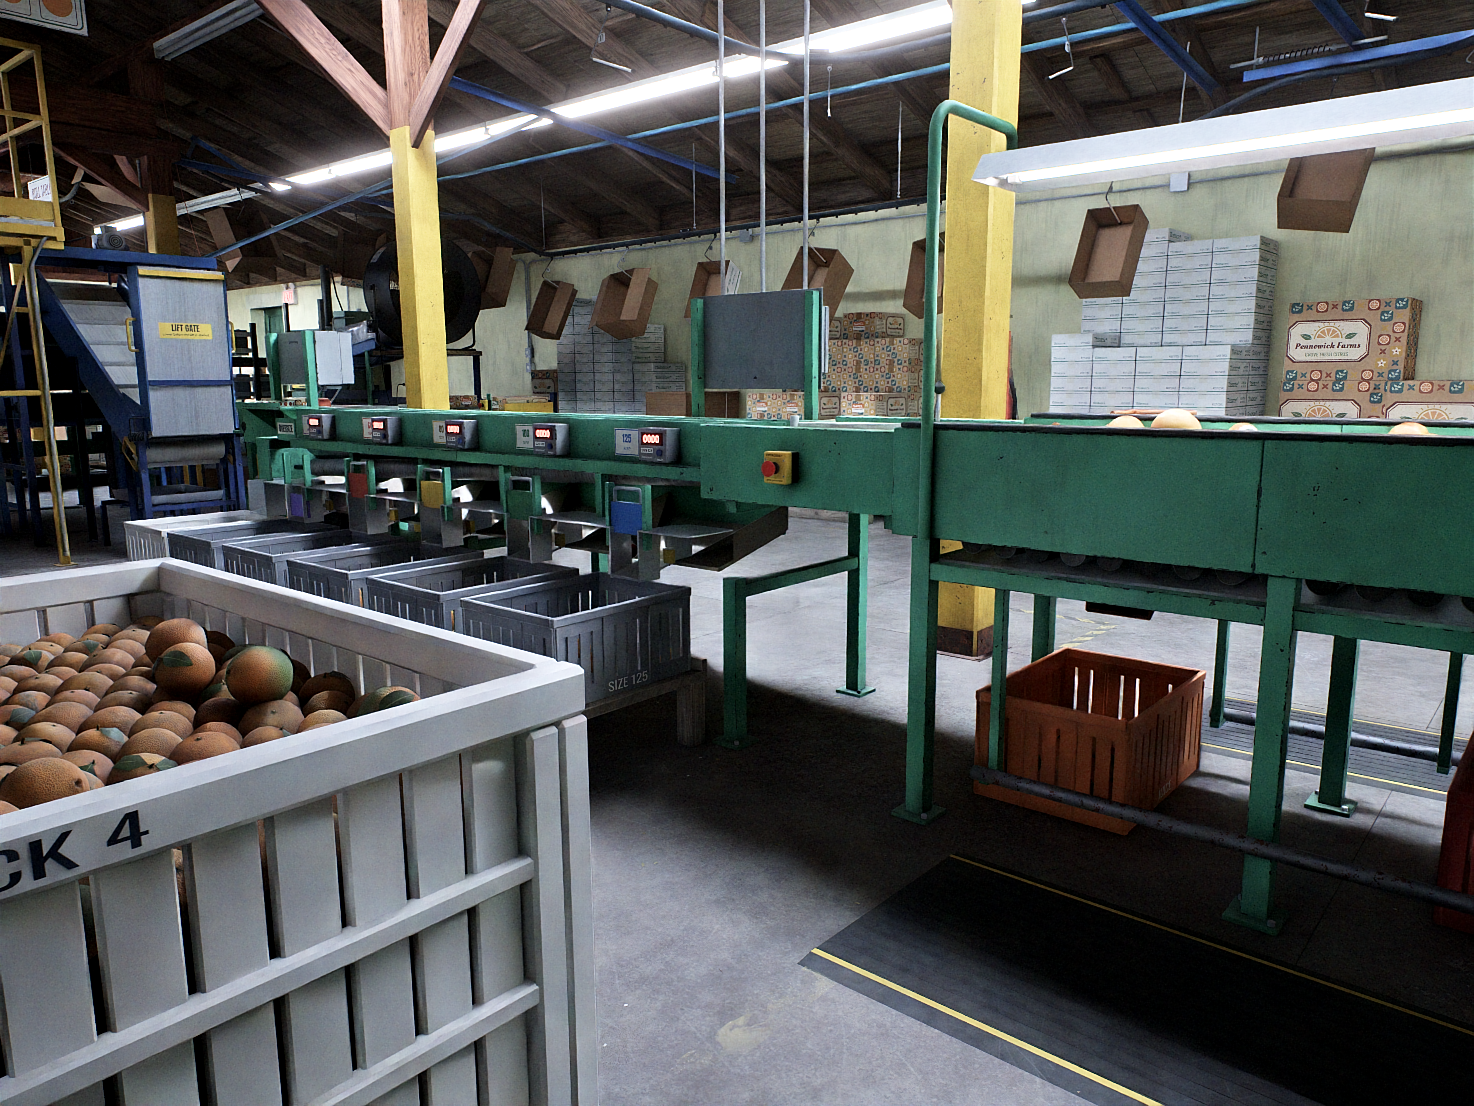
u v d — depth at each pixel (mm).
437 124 8822
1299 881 2205
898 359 7736
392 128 5953
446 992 1135
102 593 1856
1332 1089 1558
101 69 8533
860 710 3340
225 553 3804
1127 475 2077
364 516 4082
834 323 8453
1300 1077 1585
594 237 10296
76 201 12758
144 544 4300
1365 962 1903
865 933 1996
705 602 4947
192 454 6459
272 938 1017
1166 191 6800
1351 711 2519
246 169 9982
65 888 833
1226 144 2160
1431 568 1764
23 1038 822
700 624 4509
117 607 1882
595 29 6800
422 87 5748
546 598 3075
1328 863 1900
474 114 8132
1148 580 2169
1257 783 1997
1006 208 3749
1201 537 2001
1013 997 1790
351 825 1023
